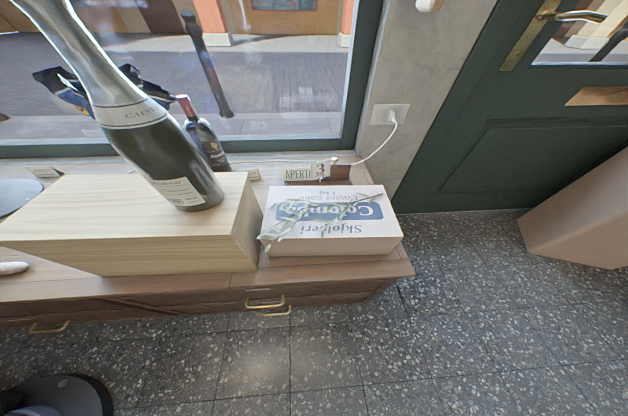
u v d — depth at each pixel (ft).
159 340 2.770
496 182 3.732
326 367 2.597
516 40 1.880
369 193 1.820
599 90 2.341
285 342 2.777
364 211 1.666
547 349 2.768
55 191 1.297
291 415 2.294
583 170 3.609
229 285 1.584
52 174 2.454
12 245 1.104
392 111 2.322
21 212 1.170
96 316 2.367
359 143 2.746
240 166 2.689
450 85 2.184
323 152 2.966
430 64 1.999
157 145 0.811
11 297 1.497
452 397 2.419
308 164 2.745
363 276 1.653
